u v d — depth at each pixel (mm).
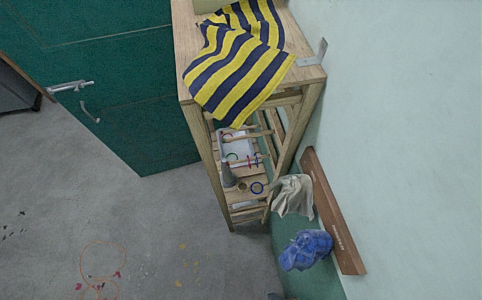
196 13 561
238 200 1269
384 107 316
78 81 1053
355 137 397
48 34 859
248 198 1274
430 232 279
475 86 202
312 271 802
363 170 392
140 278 1609
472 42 199
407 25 258
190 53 489
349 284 529
